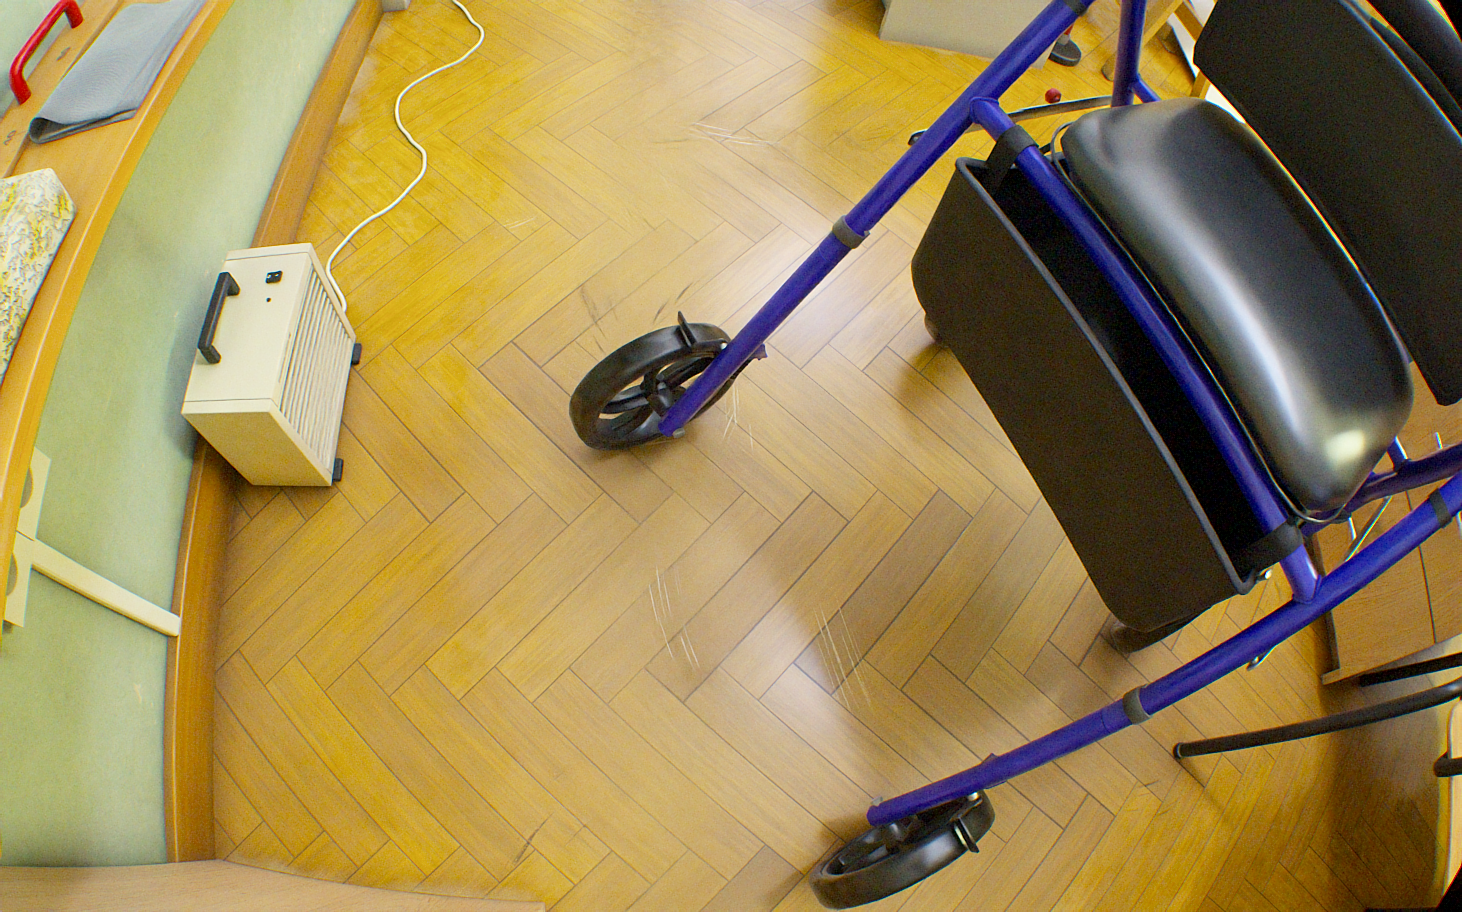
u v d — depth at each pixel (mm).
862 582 930
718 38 1324
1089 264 733
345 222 1076
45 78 365
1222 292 445
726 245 1114
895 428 1019
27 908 256
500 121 1185
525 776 800
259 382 721
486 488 932
